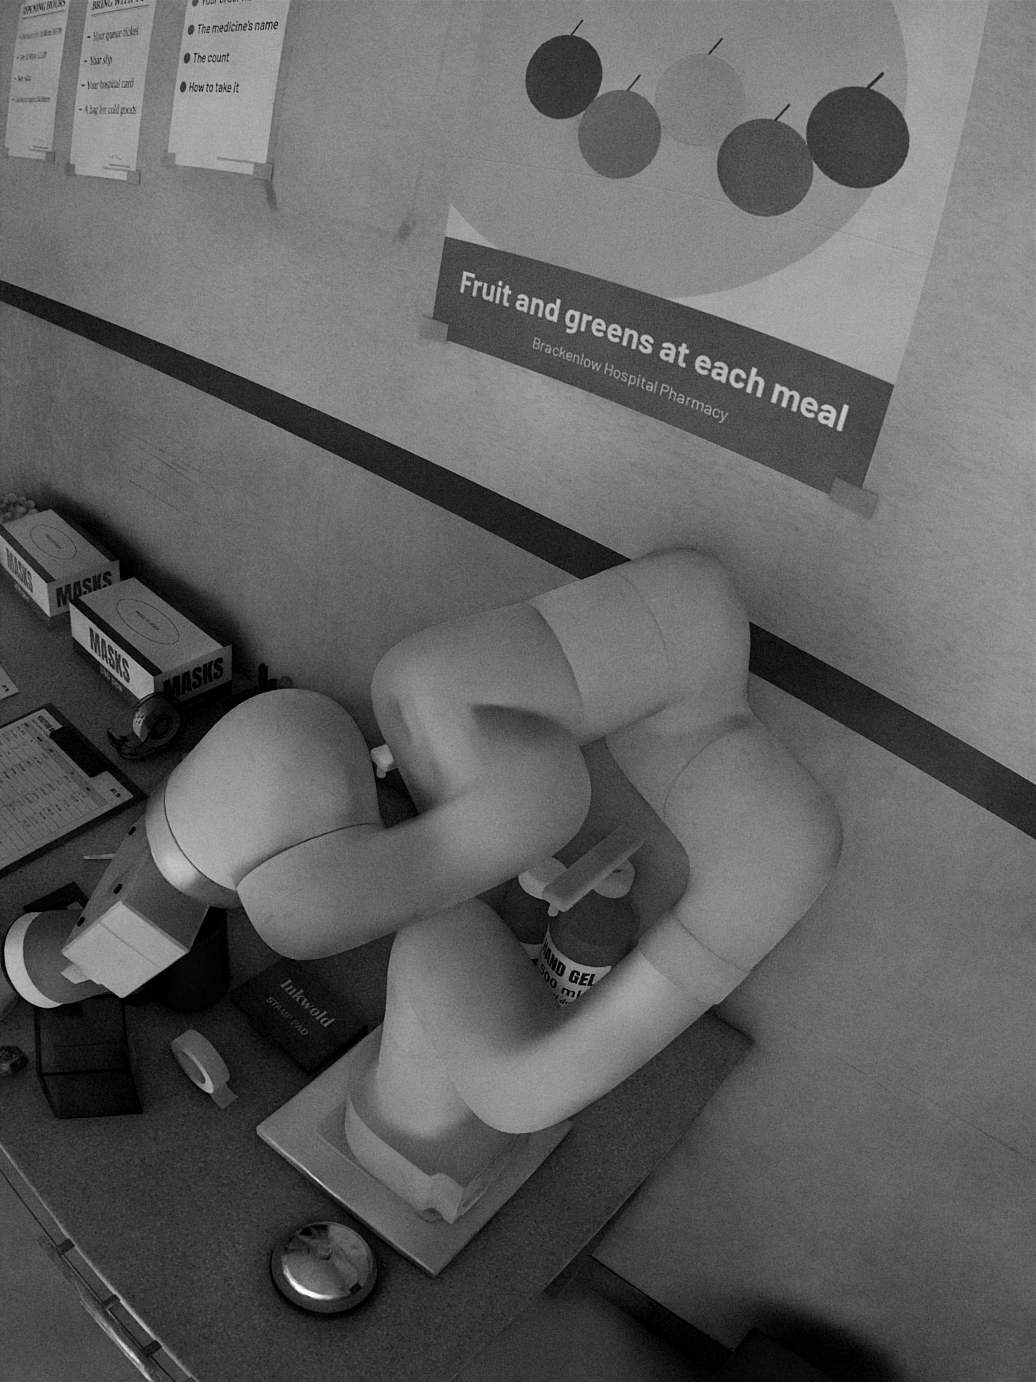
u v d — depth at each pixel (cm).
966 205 49.5
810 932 79.5
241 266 95.9
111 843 95.0
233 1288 59.6
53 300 126.6
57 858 91.5
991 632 60.0
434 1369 57.0
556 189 68.5
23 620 124.8
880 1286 88.8
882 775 69.8
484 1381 113.8
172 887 45.4
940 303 53.7
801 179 56.0
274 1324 57.8
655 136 61.3
